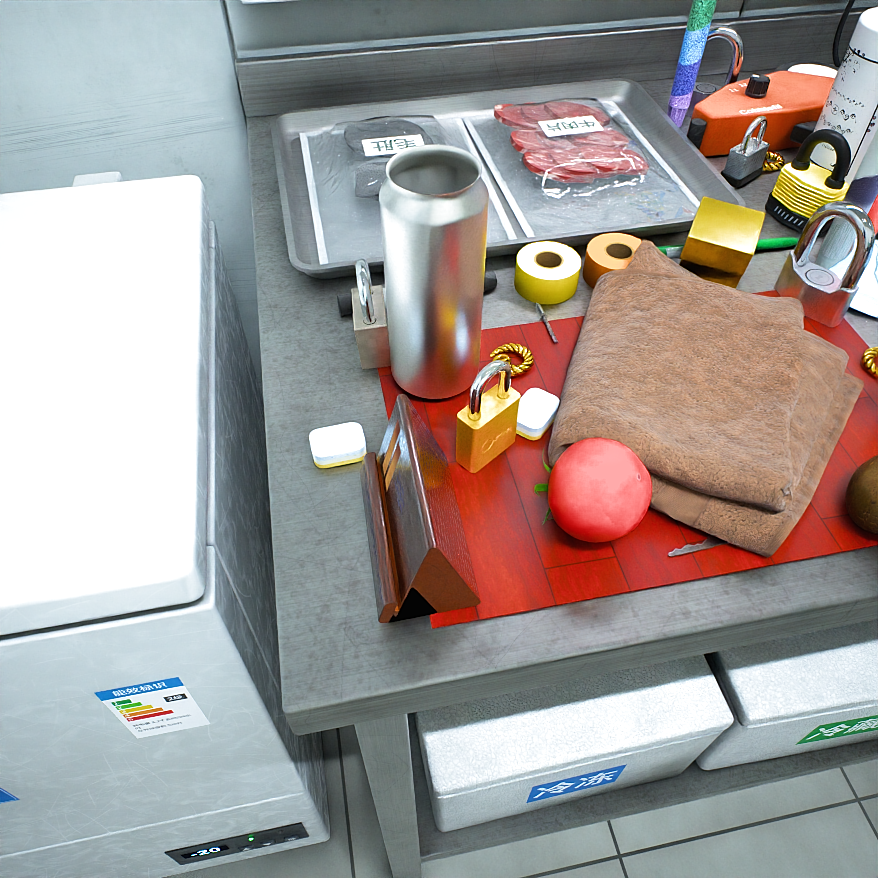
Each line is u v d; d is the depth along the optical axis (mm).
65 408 562
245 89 799
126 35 759
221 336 757
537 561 446
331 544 455
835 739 988
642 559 446
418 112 811
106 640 526
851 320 595
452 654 408
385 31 806
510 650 410
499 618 423
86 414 558
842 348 571
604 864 1094
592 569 442
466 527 462
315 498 478
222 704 647
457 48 811
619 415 467
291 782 847
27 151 826
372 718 418
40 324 627
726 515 445
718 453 450
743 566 443
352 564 446
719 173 703
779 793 1159
